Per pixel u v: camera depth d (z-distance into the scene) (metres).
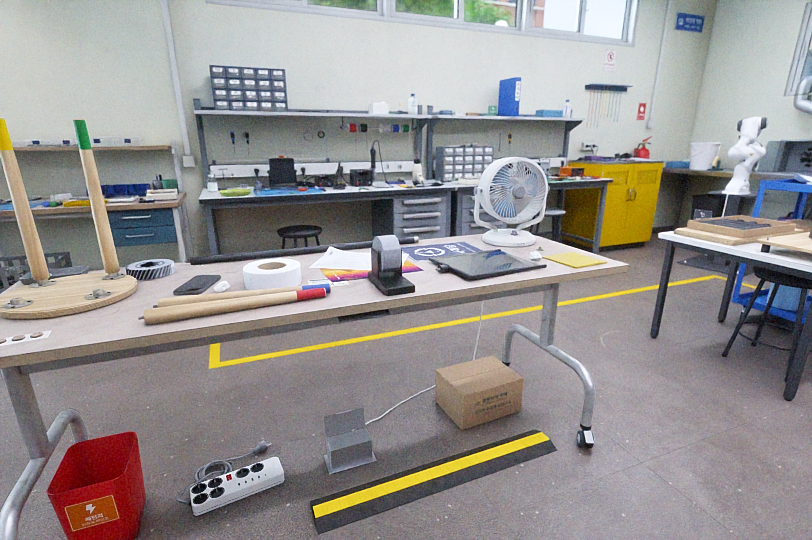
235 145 3.237
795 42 4.034
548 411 1.837
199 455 1.585
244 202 2.793
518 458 1.555
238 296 1.069
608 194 4.163
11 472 1.506
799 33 4.009
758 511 1.344
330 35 3.273
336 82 3.384
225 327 0.967
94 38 2.756
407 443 1.646
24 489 1.044
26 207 1.098
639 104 4.599
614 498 1.393
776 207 4.330
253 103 3.026
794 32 4.032
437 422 1.767
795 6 4.003
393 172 3.770
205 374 2.129
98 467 1.338
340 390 1.992
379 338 2.509
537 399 1.921
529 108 4.107
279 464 1.486
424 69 3.619
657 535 1.263
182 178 3.165
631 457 1.572
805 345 1.819
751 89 4.412
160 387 2.018
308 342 2.461
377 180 3.735
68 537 1.167
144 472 1.505
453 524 1.300
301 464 1.540
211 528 1.288
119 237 2.626
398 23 3.436
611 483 1.454
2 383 2.053
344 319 1.111
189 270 1.358
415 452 1.598
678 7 4.439
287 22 3.141
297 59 3.233
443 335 2.546
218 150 3.203
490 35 3.755
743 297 2.800
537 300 3.091
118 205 2.555
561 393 1.966
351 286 1.209
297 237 2.968
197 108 3.018
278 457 1.574
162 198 2.727
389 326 2.668
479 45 3.743
